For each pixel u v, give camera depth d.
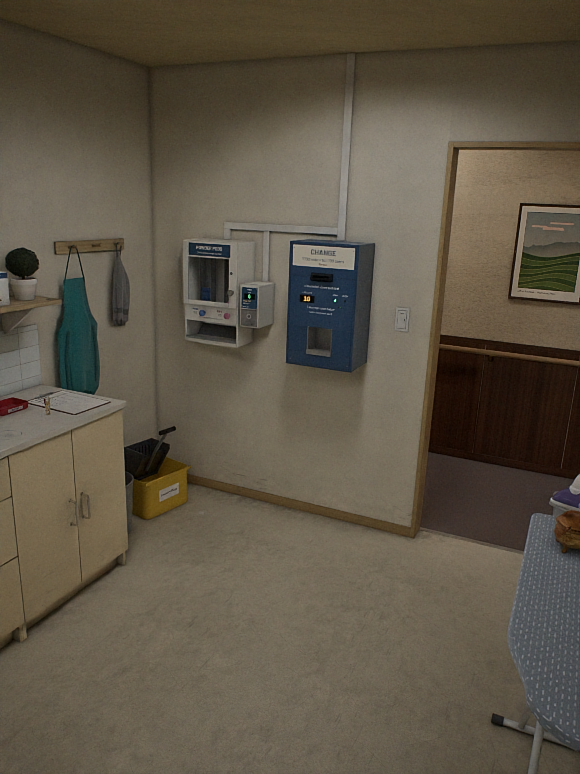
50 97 2.879
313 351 3.176
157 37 2.819
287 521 3.604
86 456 2.707
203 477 3.993
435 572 3.148
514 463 4.458
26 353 2.975
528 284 4.121
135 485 3.539
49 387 3.045
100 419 2.754
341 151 3.126
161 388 3.962
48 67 2.841
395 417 3.347
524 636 1.361
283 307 3.469
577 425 4.218
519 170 3.996
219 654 2.519
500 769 2.033
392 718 2.229
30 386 3.028
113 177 3.341
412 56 2.881
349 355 3.105
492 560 3.274
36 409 2.725
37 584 2.549
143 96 3.456
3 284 2.581
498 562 3.257
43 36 2.789
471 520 3.692
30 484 2.435
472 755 2.084
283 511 3.720
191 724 2.171
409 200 3.045
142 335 3.774
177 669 2.428
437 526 3.608
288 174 3.271
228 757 2.046
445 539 3.468
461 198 4.185
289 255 3.110
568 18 2.304
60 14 2.500
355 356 3.146
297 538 3.424
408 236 3.089
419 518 3.522
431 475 4.299
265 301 3.380
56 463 2.548
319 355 3.168
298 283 3.127
